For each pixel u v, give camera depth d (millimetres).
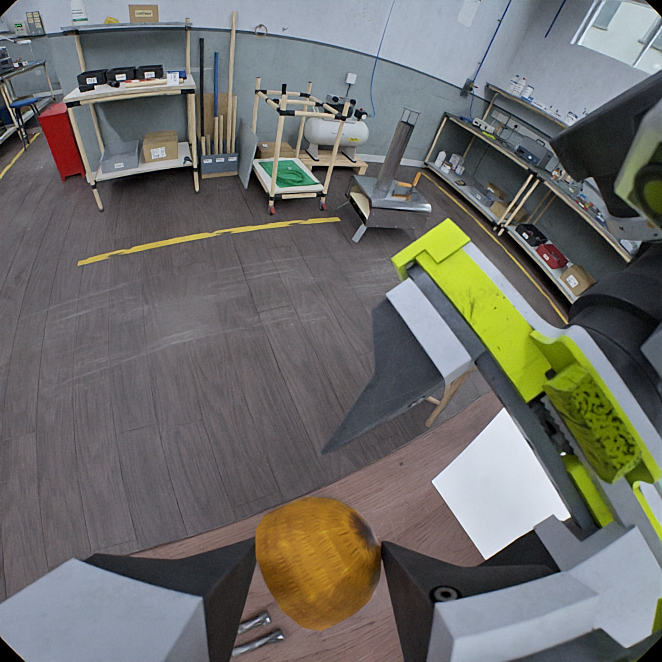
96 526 657
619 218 72
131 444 858
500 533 309
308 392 1164
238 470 918
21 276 1086
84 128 1364
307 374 1211
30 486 638
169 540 713
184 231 1553
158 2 983
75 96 914
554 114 1934
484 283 99
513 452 391
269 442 1007
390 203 1657
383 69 1961
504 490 350
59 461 728
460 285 103
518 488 354
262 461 959
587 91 1658
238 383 1113
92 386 926
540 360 84
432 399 1085
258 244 1616
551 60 1795
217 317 1268
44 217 1369
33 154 1816
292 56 1636
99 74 1031
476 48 1949
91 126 1382
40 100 2374
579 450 64
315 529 84
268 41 1475
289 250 1642
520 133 2432
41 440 740
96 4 831
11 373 822
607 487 56
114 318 1123
